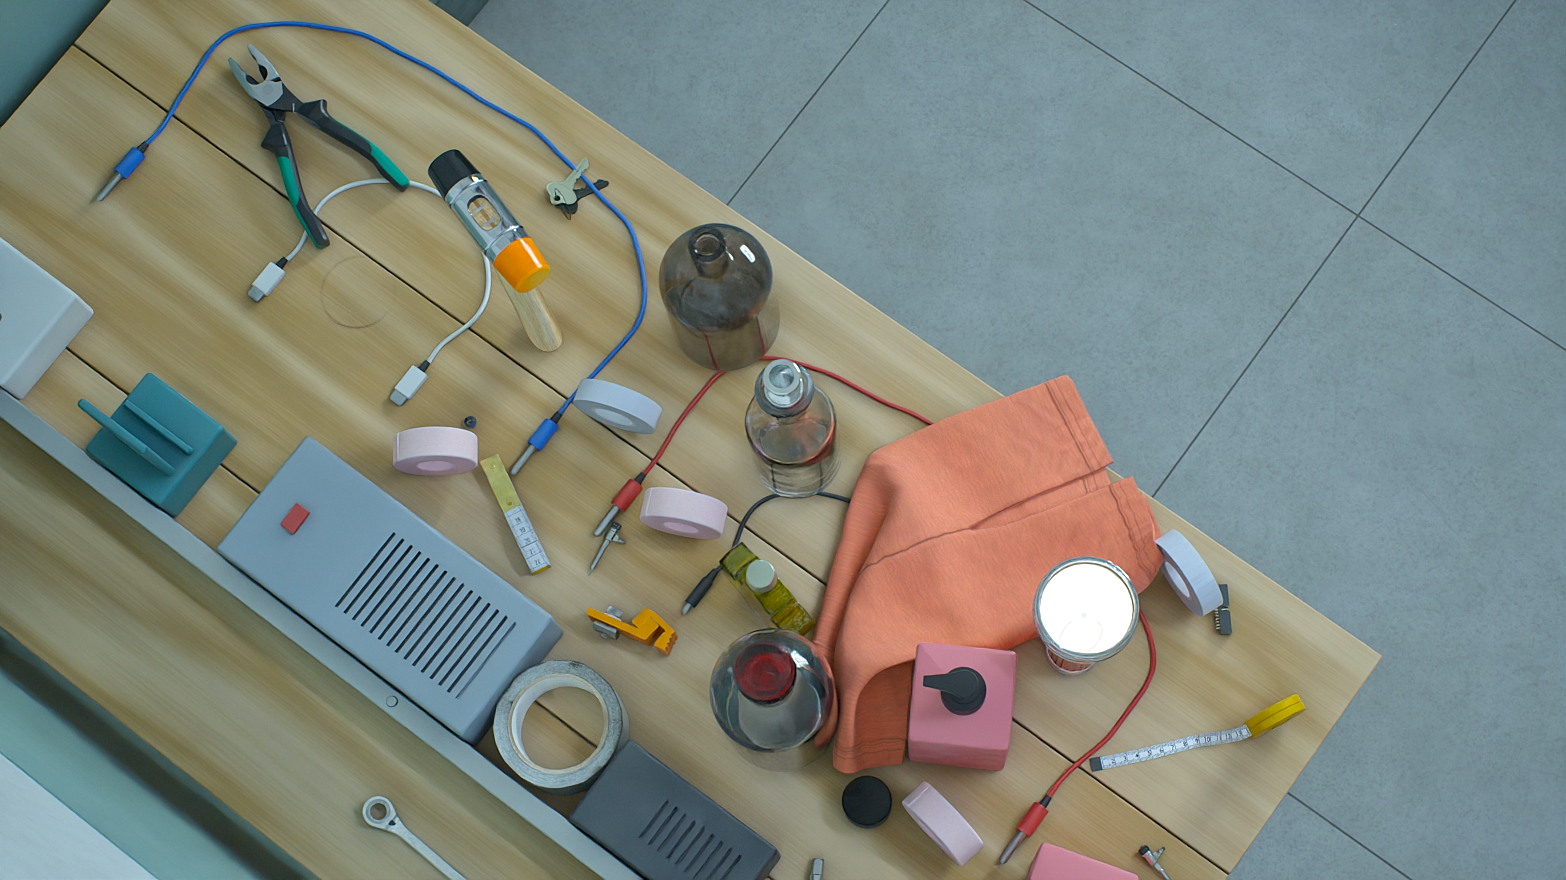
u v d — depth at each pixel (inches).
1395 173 110.76
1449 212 110.14
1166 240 110.59
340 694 79.38
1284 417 108.17
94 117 85.12
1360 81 111.99
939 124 112.66
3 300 81.46
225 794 78.76
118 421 80.13
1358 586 106.06
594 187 83.21
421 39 85.14
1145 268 110.31
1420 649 105.20
